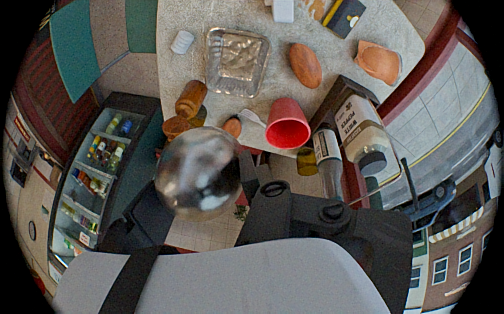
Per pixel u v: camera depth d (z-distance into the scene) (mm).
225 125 429
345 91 308
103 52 726
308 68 257
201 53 283
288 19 167
